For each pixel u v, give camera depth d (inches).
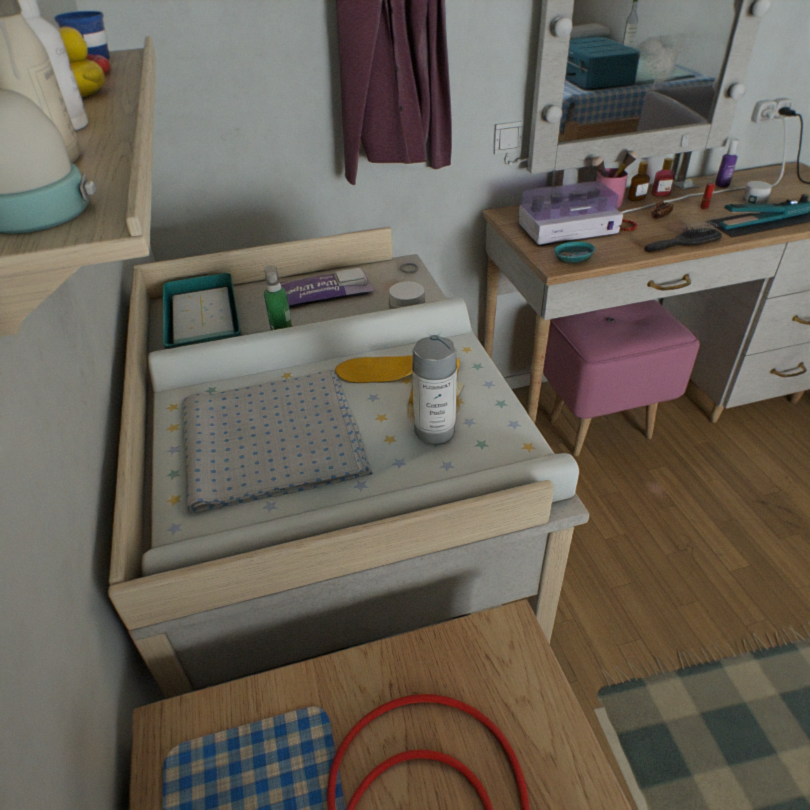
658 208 74.77
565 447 88.81
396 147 66.98
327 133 68.71
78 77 31.60
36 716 21.29
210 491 34.52
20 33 22.59
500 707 28.23
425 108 67.37
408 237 78.82
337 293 51.54
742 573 72.54
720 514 79.04
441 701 28.23
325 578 31.41
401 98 65.95
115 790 26.92
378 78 63.42
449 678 29.30
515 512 32.38
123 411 37.43
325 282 52.36
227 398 40.78
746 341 81.41
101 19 37.93
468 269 84.02
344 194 73.31
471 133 73.03
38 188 20.13
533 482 33.31
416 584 34.27
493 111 72.18
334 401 40.18
